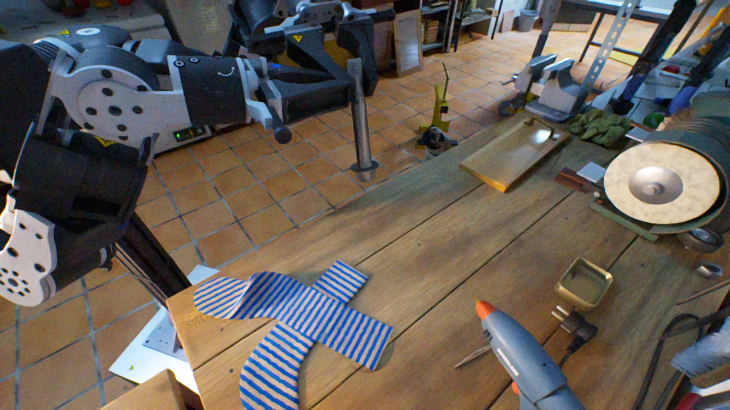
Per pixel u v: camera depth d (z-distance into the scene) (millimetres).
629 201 575
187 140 2349
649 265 582
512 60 3661
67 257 285
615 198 591
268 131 2572
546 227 649
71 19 1770
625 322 505
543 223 657
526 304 527
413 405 423
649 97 1236
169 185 2093
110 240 328
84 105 216
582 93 928
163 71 493
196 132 2352
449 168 789
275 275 560
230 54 451
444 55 3782
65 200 263
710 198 485
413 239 626
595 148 850
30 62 390
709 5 2715
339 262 584
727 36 879
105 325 1415
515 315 513
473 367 457
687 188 501
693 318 510
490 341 363
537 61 959
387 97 3002
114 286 1554
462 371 453
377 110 2821
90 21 1739
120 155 273
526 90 1018
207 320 508
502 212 680
